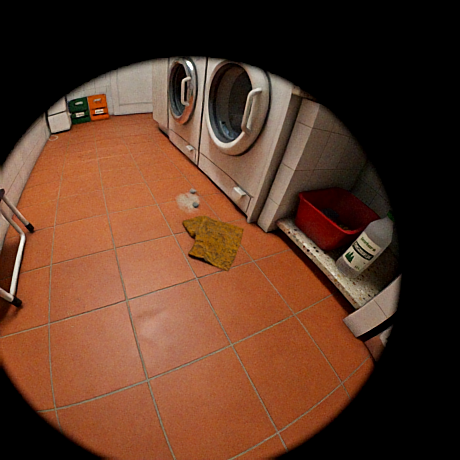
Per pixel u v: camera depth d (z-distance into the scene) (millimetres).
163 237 790
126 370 466
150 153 1372
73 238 757
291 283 673
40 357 462
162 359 491
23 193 978
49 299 577
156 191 1016
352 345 528
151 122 2028
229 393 446
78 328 526
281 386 457
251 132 643
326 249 675
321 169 653
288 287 661
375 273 632
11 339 479
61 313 550
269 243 802
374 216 681
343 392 438
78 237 762
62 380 434
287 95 479
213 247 746
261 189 743
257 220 894
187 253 738
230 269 699
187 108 1017
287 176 645
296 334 551
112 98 2076
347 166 696
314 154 581
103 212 876
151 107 2345
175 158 1326
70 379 438
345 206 793
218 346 521
